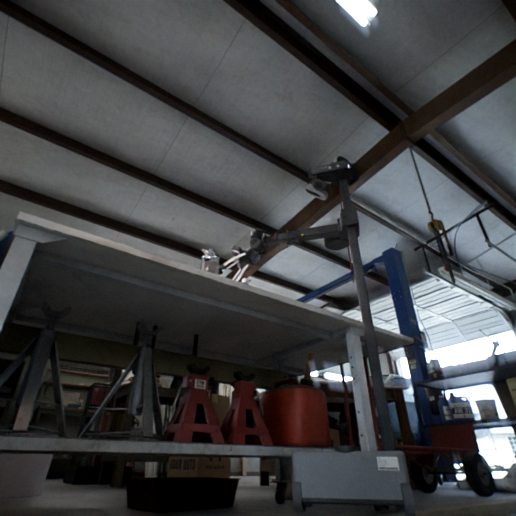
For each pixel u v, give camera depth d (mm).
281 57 3777
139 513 1331
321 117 4385
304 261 7061
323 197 1629
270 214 5864
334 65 3889
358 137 4671
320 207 5140
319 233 1626
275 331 1723
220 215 5824
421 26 3459
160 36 3548
